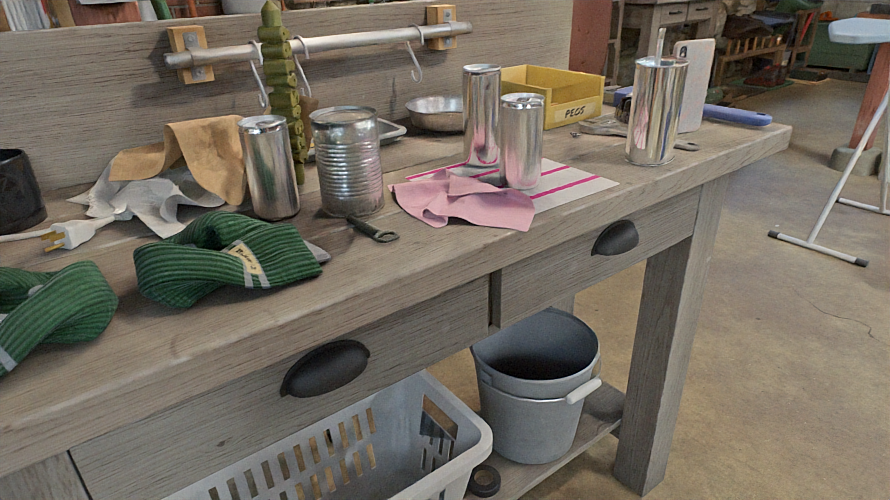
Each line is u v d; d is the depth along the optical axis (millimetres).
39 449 383
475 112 749
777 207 2750
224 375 449
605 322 1928
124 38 747
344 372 573
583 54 3105
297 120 716
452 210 635
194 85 818
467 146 779
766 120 901
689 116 900
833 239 2429
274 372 551
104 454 476
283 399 569
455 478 876
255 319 466
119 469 489
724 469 1364
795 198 2843
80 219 667
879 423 1482
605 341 1832
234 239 542
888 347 1762
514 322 760
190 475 535
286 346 475
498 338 1263
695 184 801
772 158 3402
